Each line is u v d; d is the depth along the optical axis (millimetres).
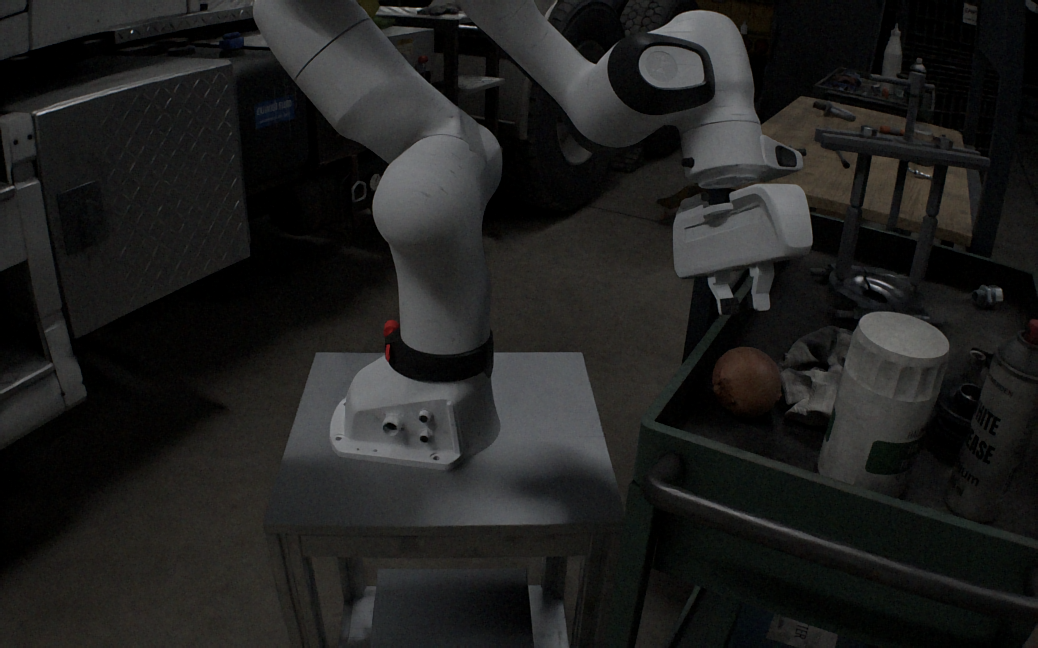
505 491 903
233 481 1874
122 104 1506
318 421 1015
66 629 1377
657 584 1619
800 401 758
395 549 862
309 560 900
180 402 2175
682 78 726
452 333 893
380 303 2791
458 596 1262
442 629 1195
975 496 618
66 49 1944
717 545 722
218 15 2445
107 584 1516
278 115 2063
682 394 756
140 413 2112
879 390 602
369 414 940
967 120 1838
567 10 3142
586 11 3242
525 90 2975
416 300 877
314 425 1006
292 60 778
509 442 989
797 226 697
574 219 3633
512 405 1065
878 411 606
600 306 2820
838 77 2840
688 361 777
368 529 843
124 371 2310
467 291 872
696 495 591
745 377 746
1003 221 4043
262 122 2018
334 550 859
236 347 2475
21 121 1265
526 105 2995
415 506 873
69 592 1474
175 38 2303
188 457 1948
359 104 785
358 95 780
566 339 2592
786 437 759
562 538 867
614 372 2411
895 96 2760
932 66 4162
